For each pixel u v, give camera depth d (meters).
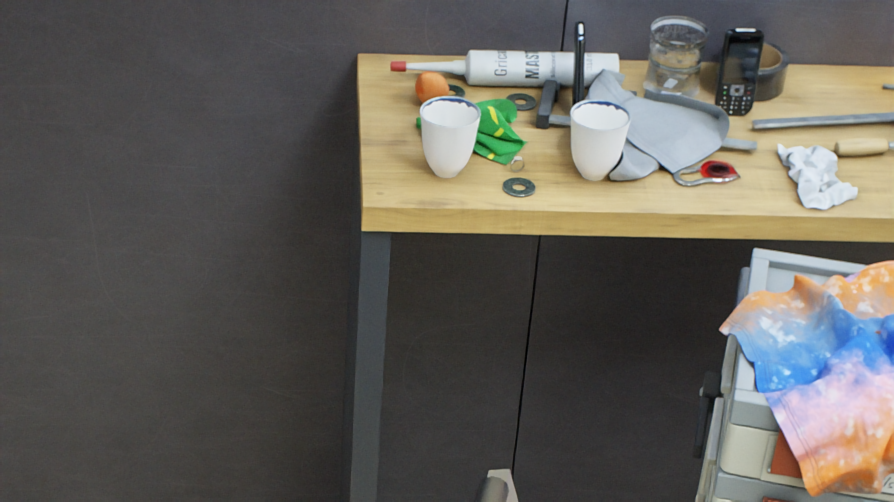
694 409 3.316
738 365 2.177
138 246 3.063
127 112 2.903
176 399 3.271
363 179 2.594
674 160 2.638
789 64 2.880
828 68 2.872
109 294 3.123
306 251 3.078
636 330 3.200
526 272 3.117
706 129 2.694
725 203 2.588
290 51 2.843
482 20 2.819
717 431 2.343
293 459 3.366
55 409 3.278
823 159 2.661
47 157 2.951
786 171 2.654
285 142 2.945
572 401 3.297
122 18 2.801
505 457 3.376
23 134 2.924
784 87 2.825
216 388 3.257
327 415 3.303
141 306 3.141
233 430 3.319
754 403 2.128
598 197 2.586
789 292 2.299
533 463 3.387
